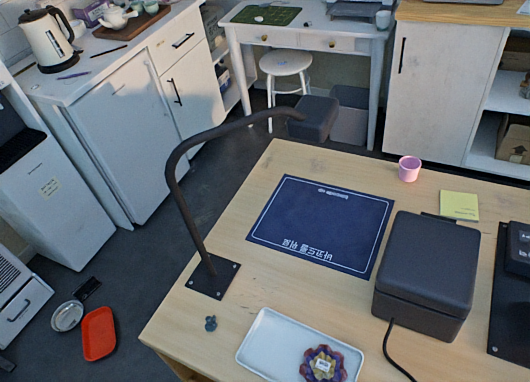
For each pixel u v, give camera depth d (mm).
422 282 572
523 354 604
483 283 699
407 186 885
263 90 2929
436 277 575
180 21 1956
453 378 598
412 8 1578
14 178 1520
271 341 673
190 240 2005
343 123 2255
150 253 1980
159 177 2097
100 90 1613
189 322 722
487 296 681
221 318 719
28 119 1580
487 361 609
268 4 2158
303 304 717
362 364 624
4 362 1590
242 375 643
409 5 1602
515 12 1438
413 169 857
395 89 1839
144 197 2023
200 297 755
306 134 610
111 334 1683
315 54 2536
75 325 1714
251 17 2077
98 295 1844
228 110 2621
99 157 1709
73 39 1703
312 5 2088
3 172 1477
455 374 602
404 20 1599
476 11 1485
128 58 1686
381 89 2502
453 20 1501
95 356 1623
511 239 715
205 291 758
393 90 1848
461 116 1787
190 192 2256
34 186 1605
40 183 1626
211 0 2570
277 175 967
